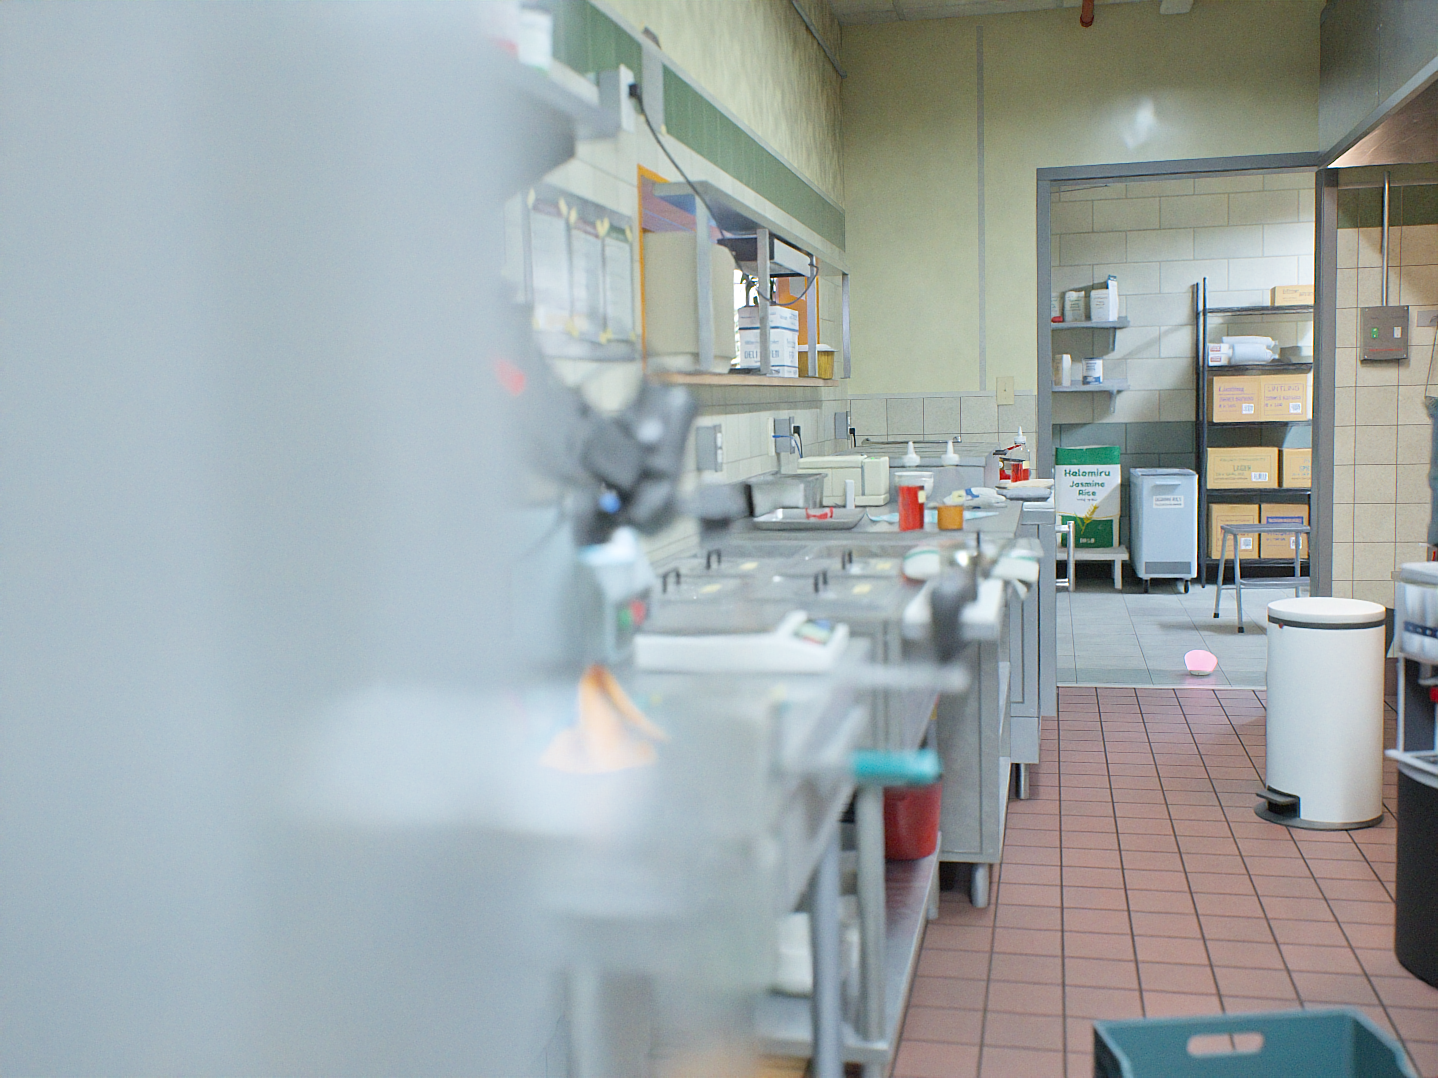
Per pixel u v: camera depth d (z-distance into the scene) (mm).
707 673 169
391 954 163
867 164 5827
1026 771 4282
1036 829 3990
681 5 3282
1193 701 5560
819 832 1517
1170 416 9047
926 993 2919
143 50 119
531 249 208
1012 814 4138
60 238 109
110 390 115
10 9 104
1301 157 5449
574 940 905
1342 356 5497
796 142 4758
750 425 4015
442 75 178
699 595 2398
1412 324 5431
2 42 103
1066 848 3817
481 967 189
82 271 112
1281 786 4010
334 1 151
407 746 167
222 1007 130
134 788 118
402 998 166
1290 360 8636
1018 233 5721
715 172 3608
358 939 155
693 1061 173
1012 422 5799
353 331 155
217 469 129
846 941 2494
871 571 2664
